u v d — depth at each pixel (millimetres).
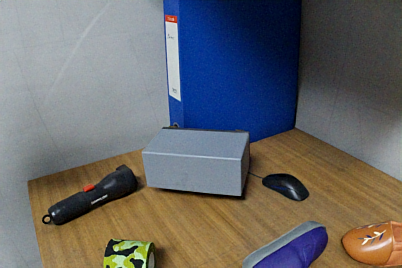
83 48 573
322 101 684
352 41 575
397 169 554
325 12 610
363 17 538
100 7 561
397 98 523
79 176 585
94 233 446
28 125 564
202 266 394
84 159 656
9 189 581
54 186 552
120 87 644
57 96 578
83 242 428
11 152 561
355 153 637
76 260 395
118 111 661
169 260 404
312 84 696
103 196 493
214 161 463
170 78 591
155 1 614
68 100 594
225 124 642
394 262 361
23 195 603
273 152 661
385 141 566
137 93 670
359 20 547
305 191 518
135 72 650
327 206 496
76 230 450
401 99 516
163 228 461
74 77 584
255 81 643
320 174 581
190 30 527
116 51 611
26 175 594
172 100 607
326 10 606
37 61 533
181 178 490
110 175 511
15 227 614
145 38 634
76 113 612
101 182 503
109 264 338
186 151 480
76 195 474
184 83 559
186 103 576
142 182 569
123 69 633
